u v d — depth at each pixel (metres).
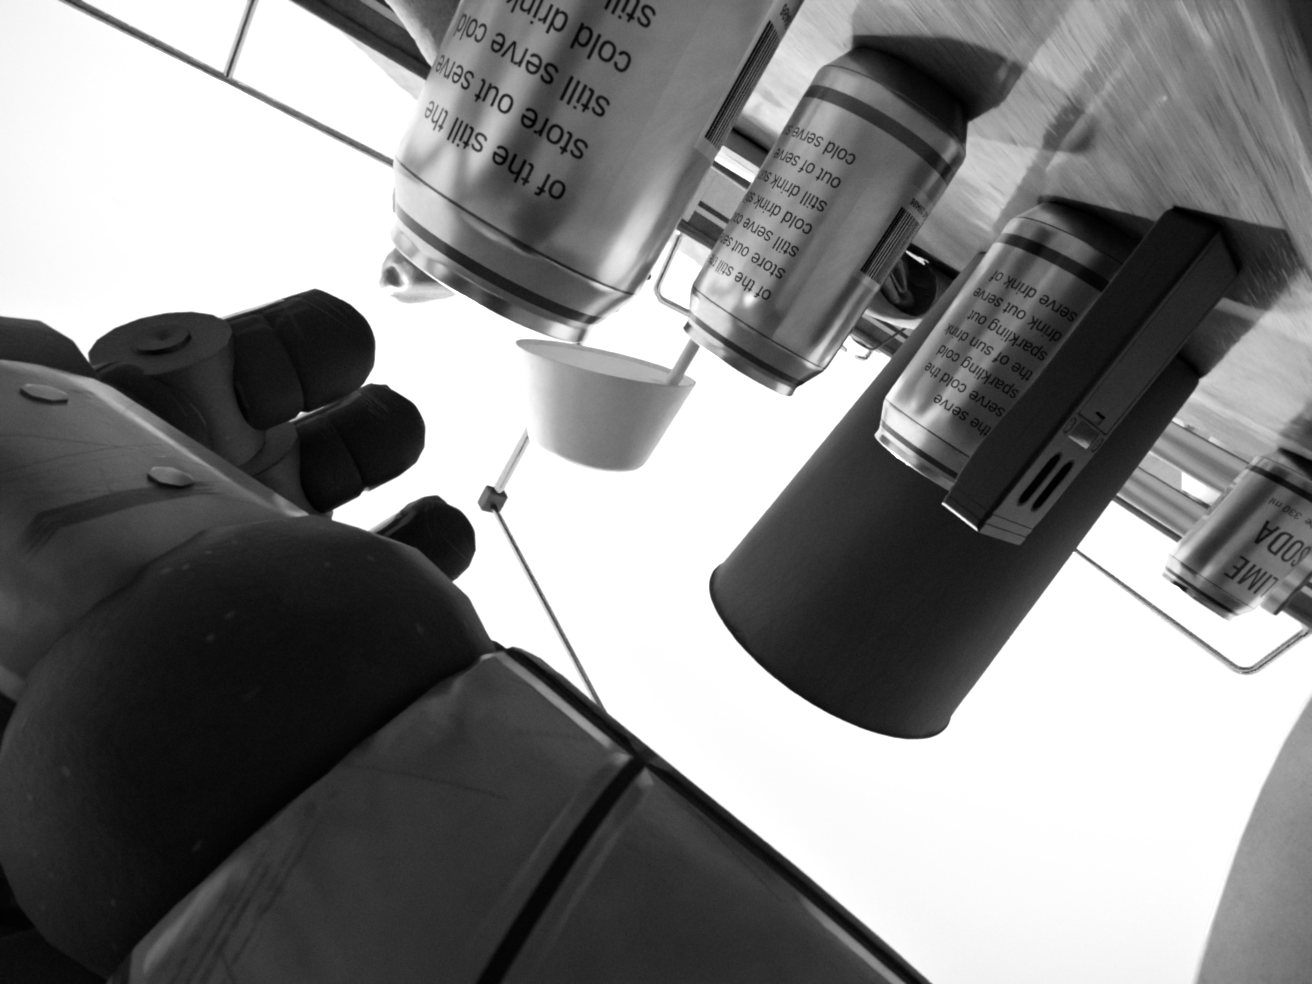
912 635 0.492
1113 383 0.262
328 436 0.106
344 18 1.803
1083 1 0.167
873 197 0.274
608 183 0.160
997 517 0.275
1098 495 0.489
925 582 0.483
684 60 0.153
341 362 0.093
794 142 0.282
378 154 2.082
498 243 0.162
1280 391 0.395
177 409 0.080
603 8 0.146
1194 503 1.161
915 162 0.271
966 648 0.510
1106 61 0.186
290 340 0.090
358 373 0.096
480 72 0.154
